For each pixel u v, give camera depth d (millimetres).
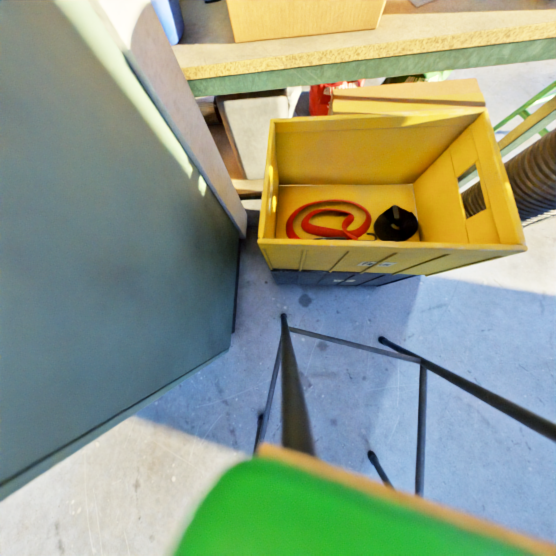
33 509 531
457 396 501
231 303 545
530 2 250
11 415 115
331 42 269
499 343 523
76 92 151
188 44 303
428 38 253
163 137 254
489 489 448
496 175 248
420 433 326
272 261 353
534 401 482
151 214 232
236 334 602
